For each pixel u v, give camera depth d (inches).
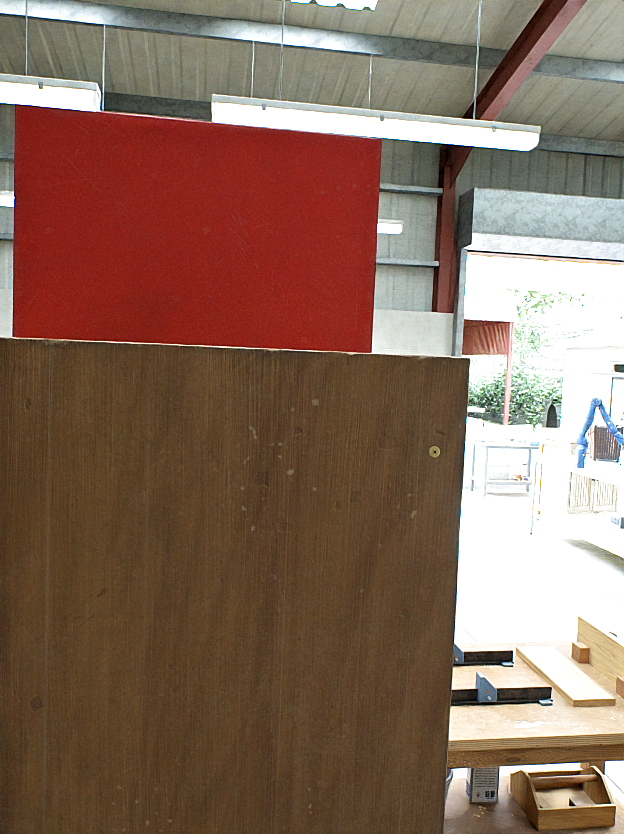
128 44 223.07
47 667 16.65
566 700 94.16
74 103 119.45
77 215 21.63
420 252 278.17
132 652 16.92
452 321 274.28
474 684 97.91
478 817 102.95
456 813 103.67
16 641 16.50
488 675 100.99
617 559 284.91
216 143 22.15
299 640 17.51
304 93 248.52
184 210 22.15
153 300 22.20
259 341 22.85
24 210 21.37
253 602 17.27
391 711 18.02
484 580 248.90
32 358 16.07
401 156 274.15
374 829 18.20
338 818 18.03
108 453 16.48
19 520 16.30
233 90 247.21
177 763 17.29
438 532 17.84
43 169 21.37
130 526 16.68
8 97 117.89
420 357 17.43
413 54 218.91
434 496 17.75
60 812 16.96
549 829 100.78
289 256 22.80
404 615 17.87
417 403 17.50
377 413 17.36
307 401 17.08
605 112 258.33
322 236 22.93
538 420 1202.83
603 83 240.87
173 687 17.13
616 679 99.68
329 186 22.84
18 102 120.04
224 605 17.16
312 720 17.72
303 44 213.75
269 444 17.03
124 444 16.52
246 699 17.43
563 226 261.51
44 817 16.91
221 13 207.98
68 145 21.44
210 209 22.28
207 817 17.51
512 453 458.55
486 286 374.62
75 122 21.42
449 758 85.60
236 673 17.34
